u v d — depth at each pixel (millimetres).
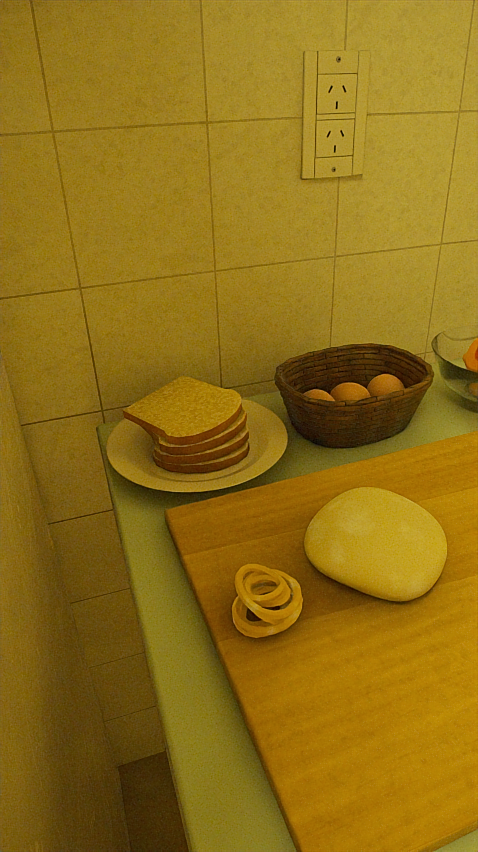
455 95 616
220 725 335
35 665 406
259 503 491
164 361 663
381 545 372
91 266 584
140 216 575
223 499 498
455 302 755
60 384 637
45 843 316
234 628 377
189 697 351
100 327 619
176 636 392
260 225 620
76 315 604
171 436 521
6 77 482
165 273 613
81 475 704
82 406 658
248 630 364
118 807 826
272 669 349
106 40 492
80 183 543
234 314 662
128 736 998
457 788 284
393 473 522
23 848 268
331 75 560
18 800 279
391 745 305
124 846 786
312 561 392
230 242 618
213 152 567
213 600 399
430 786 285
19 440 573
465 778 288
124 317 622
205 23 509
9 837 249
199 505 492
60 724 462
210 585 411
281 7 522
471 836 278
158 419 542
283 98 562
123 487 545
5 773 266
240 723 336
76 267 580
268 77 548
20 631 378
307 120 574
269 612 355
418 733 310
